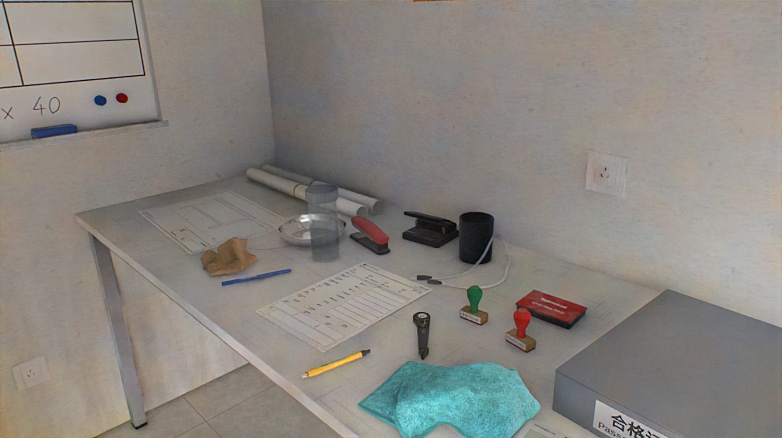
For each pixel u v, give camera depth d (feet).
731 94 3.128
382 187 5.549
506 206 4.482
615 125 3.659
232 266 4.141
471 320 3.364
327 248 4.467
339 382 2.844
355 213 4.985
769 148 3.061
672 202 3.518
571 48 3.744
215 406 6.520
